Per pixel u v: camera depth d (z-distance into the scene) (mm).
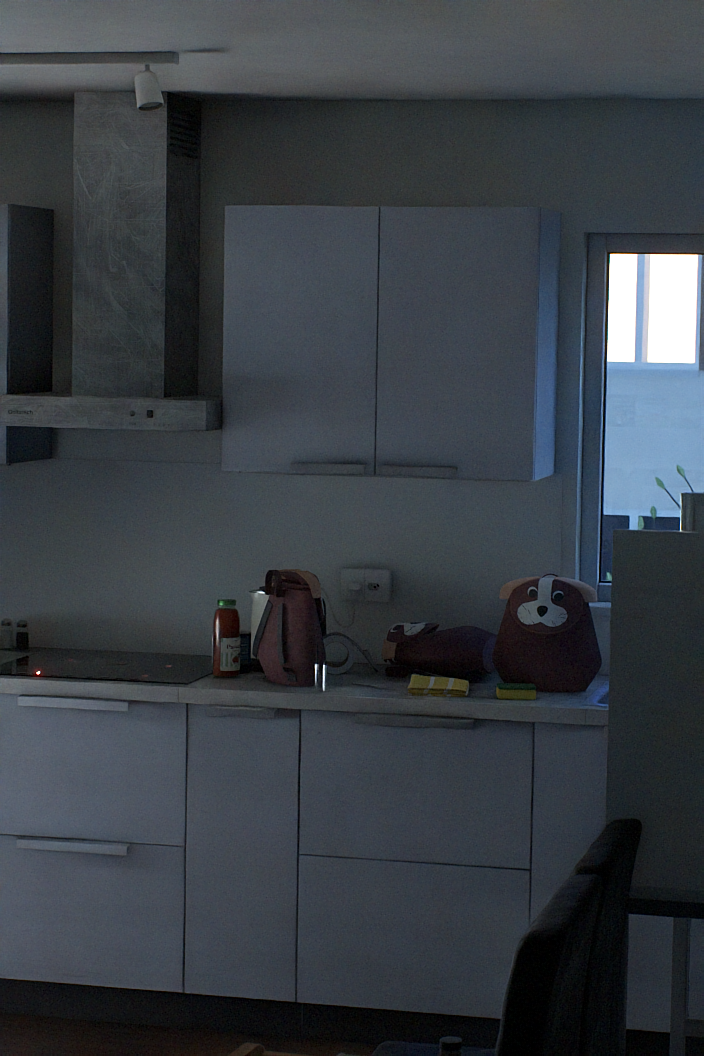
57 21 5258
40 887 6716
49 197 7219
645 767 4852
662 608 4822
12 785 6713
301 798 6529
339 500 7080
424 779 6449
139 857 6645
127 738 6628
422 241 6620
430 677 6589
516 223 6558
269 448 6758
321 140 7022
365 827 6494
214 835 6592
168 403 6672
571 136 6859
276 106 7044
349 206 6658
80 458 7256
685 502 5974
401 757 6458
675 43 5467
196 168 7062
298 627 6594
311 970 6557
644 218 6830
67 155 7197
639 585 4825
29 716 6687
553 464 6900
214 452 7161
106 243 6858
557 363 6904
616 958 4725
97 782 6656
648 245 6897
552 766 6368
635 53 5678
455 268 6604
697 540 4795
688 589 4807
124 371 6873
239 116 7071
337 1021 6619
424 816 6456
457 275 6605
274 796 6545
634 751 4851
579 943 4113
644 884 4871
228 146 7085
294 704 6499
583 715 6325
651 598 4824
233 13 5069
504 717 6373
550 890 6393
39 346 7144
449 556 7019
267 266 6722
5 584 7332
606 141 6838
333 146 7015
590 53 5694
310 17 5113
